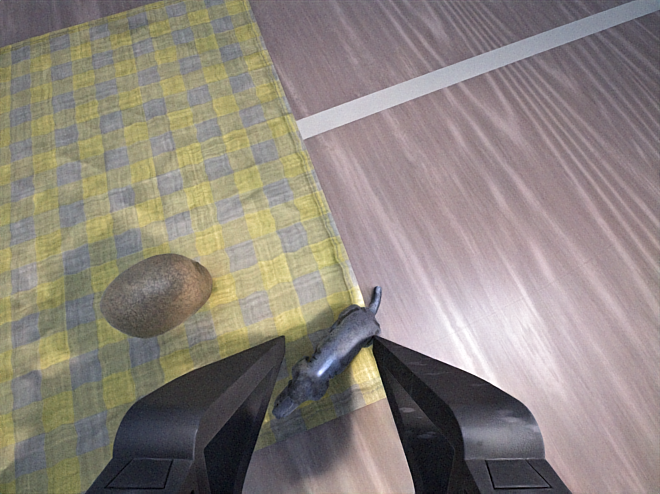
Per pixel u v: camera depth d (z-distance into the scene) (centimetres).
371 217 17.9
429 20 22.7
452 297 16.3
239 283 16.8
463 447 5.9
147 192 18.7
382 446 14.2
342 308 16.2
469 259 16.9
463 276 16.6
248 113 20.4
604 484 13.4
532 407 14.5
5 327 16.4
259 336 15.9
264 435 14.4
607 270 16.4
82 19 24.1
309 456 14.2
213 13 23.6
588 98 20.1
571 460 13.8
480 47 21.7
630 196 17.8
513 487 5.3
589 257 16.7
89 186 19.0
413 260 17.0
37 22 24.2
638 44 21.4
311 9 23.5
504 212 17.7
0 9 24.9
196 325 16.1
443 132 19.6
